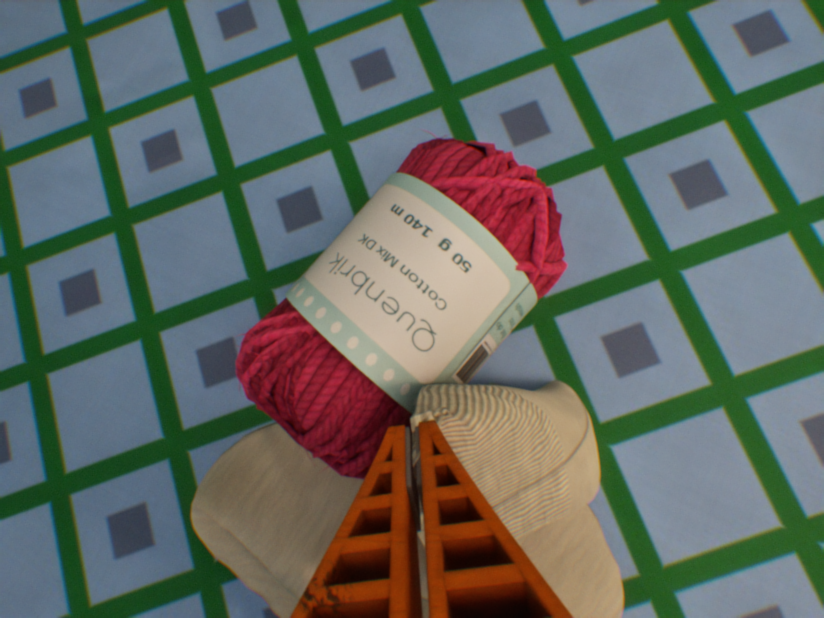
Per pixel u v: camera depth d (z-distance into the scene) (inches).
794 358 8.02
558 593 7.40
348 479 7.88
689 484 7.83
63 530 8.75
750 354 8.10
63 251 9.82
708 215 8.61
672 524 7.75
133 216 9.80
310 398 6.09
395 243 6.25
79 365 9.31
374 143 9.55
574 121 9.20
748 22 9.21
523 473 6.22
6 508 8.93
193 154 9.93
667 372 8.18
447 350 6.28
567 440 6.54
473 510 3.99
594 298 8.54
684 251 8.53
